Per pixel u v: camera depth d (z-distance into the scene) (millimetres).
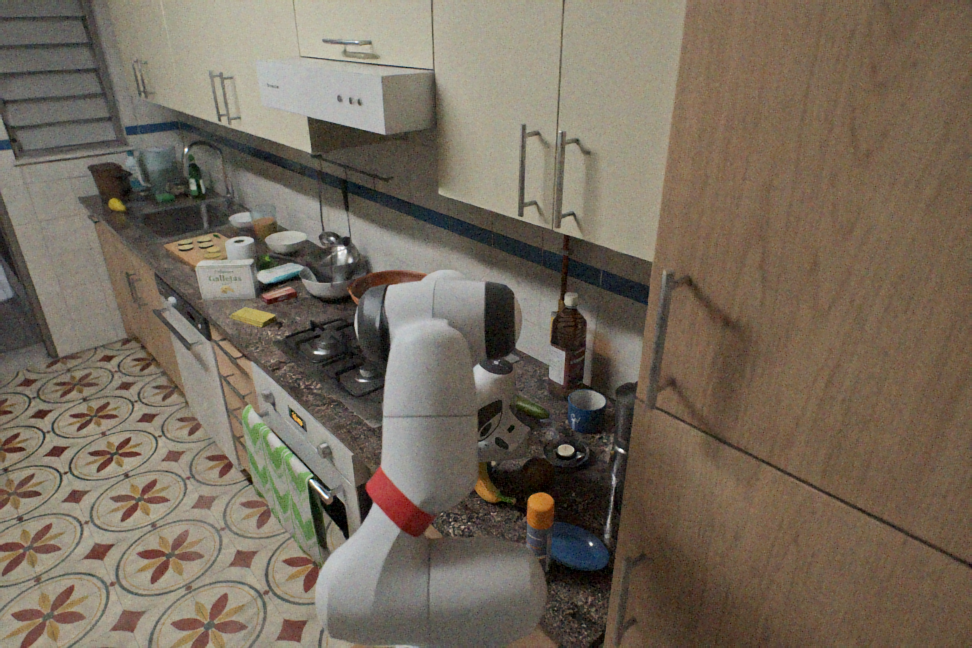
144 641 2029
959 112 455
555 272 1683
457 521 1260
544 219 1183
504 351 793
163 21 2424
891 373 544
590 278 1593
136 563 2316
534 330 1820
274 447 1763
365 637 654
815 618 678
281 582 2235
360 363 1731
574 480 1367
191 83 2396
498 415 1168
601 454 1445
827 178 536
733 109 579
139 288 3114
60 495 2643
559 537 1213
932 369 519
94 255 3634
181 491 2661
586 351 1684
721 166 604
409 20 1307
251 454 1973
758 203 588
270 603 2156
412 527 659
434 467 666
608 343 1614
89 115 3476
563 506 1296
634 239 1039
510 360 1821
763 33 540
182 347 2715
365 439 1502
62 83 3368
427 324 719
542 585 678
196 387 2744
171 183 3512
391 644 665
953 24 443
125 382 3444
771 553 696
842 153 521
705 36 578
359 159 2274
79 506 2584
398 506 663
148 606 2148
